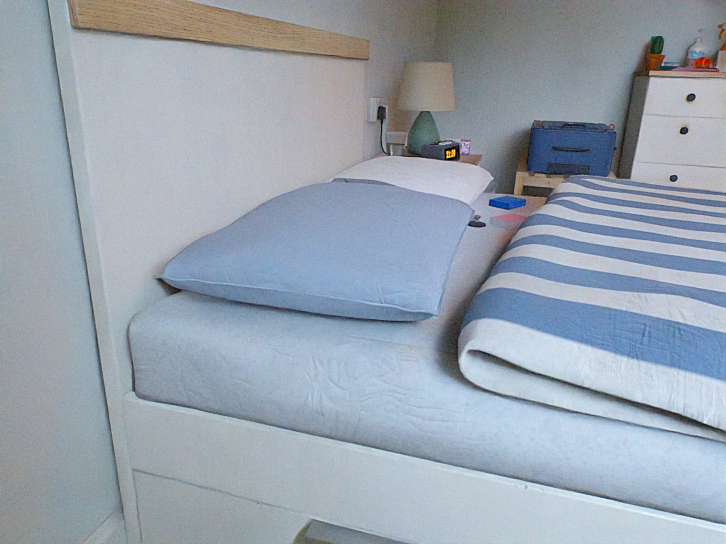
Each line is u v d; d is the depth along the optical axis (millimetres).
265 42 1130
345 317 836
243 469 834
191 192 973
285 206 988
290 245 808
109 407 875
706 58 2592
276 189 1299
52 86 729
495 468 703
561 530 706
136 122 818
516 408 673
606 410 626
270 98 1213
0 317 698
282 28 1194
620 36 2877
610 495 672
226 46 1022
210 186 1029
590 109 3025
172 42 873
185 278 809
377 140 2260
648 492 642
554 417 661
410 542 787
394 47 2331
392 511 776
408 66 2069
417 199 1070
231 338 781
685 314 677
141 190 847
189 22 884
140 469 900
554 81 3033
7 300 704
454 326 819
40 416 778
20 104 687
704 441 620
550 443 657
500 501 719
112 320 822
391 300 740
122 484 925
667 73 2468
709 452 616
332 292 763
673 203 1323
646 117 2557
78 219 799
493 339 652
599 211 1206
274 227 864
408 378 714
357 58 1701
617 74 2936
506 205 1547
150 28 800
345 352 749
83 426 861
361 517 796
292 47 1252
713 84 2442
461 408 688
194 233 998
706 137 2513
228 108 1055
